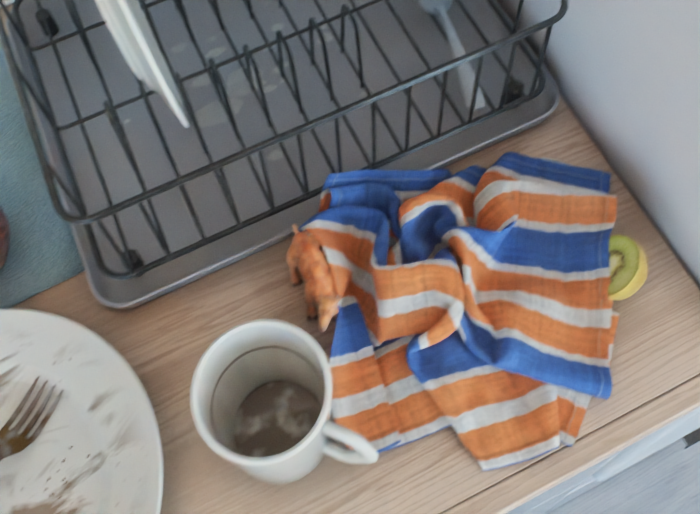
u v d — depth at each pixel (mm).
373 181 572
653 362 531
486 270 551
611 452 508
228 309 561
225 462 513
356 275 567
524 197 575
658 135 536
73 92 650
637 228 577
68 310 565
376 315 544
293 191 599
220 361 460
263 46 629
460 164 608
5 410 527
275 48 662
